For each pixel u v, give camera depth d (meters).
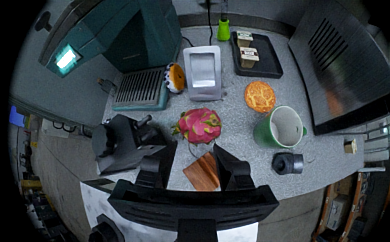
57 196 1.004
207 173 0.225
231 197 0.082
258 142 0.242
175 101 0.302
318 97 0.222
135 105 0.273
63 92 0.156
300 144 0.249
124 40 0.182
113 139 0.150
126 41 0.186
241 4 0.273
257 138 0.238
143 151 0.185
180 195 0.079
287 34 0.338
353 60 0.078
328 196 0.741
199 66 0.250
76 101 0.212
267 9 0.265
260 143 0.234
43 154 1.410
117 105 0.273
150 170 0.094
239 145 0.263
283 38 0.349
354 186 0.462
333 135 0.223
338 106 0.151
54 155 1.318
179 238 0.051
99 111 0.320
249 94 0.283
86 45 0.069
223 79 0.308
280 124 0.240
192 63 0.246
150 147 0.171
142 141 0.168
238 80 0.305
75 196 1.048
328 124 0.187
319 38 0.160
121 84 0.290
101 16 0.058
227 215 0.071
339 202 0.549
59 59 0.060
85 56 0.084
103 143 0.133
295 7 0.205
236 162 0.110
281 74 0.272
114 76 0.376
